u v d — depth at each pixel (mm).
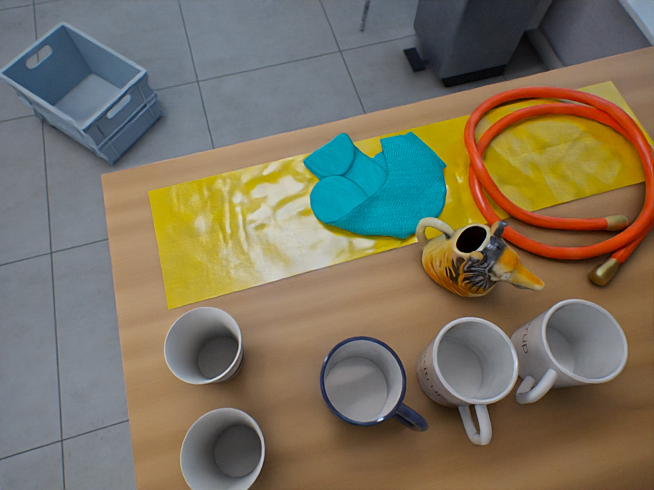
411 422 432
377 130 661
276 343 539
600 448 499
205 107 1790
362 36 1947
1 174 1660
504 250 484
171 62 1878
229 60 1886
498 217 590
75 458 1299
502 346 460
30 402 1356
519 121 669
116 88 1805
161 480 481
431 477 485
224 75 1855
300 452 493
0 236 1564
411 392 519
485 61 1751
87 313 1463
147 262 577
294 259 580
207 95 1814
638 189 627
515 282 493
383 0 2033
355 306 557
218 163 636
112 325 1448
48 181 1651
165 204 609
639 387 524
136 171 629
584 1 1634
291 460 490
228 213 604
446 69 1726
